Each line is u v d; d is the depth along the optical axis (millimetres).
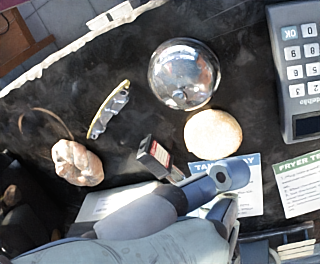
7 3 722
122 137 364
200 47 245
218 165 126
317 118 254
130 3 694
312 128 263
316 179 353
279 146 329
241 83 286
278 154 338
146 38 273
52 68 313
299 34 215
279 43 225
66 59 302
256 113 306
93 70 307
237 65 274
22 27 1089
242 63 271
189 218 102
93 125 348
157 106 324
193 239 89
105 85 317
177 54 239
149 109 329
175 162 377
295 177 357
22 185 401
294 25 212
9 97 354
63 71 313
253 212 420
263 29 243
